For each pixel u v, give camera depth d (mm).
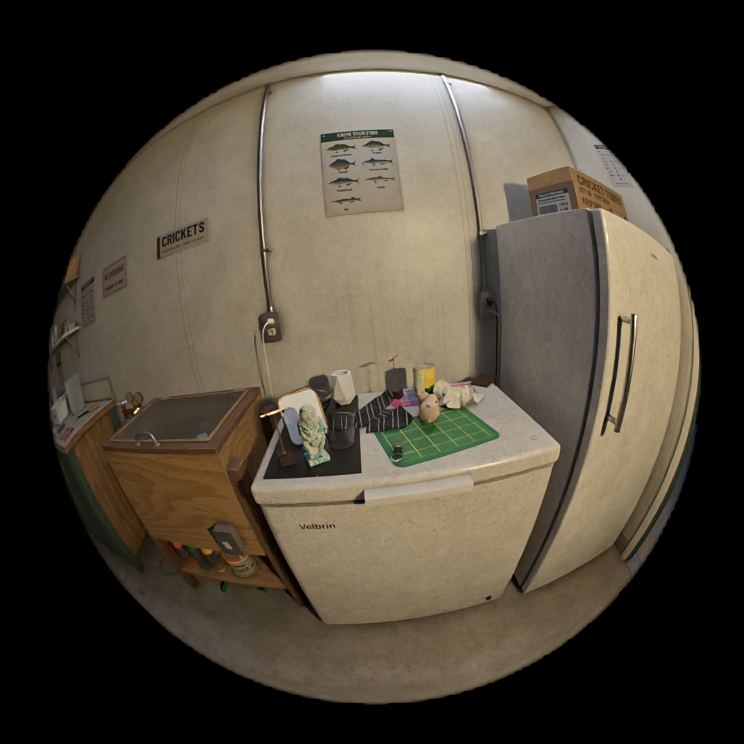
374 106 855
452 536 725
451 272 1134
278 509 654
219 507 780
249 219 1005
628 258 468
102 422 1063
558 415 790
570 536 771
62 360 1053
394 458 706
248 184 950
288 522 670
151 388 1199
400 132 915
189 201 935
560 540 767
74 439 741
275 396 1257
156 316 1091
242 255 1053
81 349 1070
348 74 749
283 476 664
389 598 828
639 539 710
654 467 767
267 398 1257
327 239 1063
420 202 1033
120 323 1072
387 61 629
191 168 872
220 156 877
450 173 991
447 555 756
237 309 1123
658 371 582
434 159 967
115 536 853
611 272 481
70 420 895
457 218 1060
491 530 734
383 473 659
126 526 1021
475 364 1269
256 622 887
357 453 740
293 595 980
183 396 1109
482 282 1153
